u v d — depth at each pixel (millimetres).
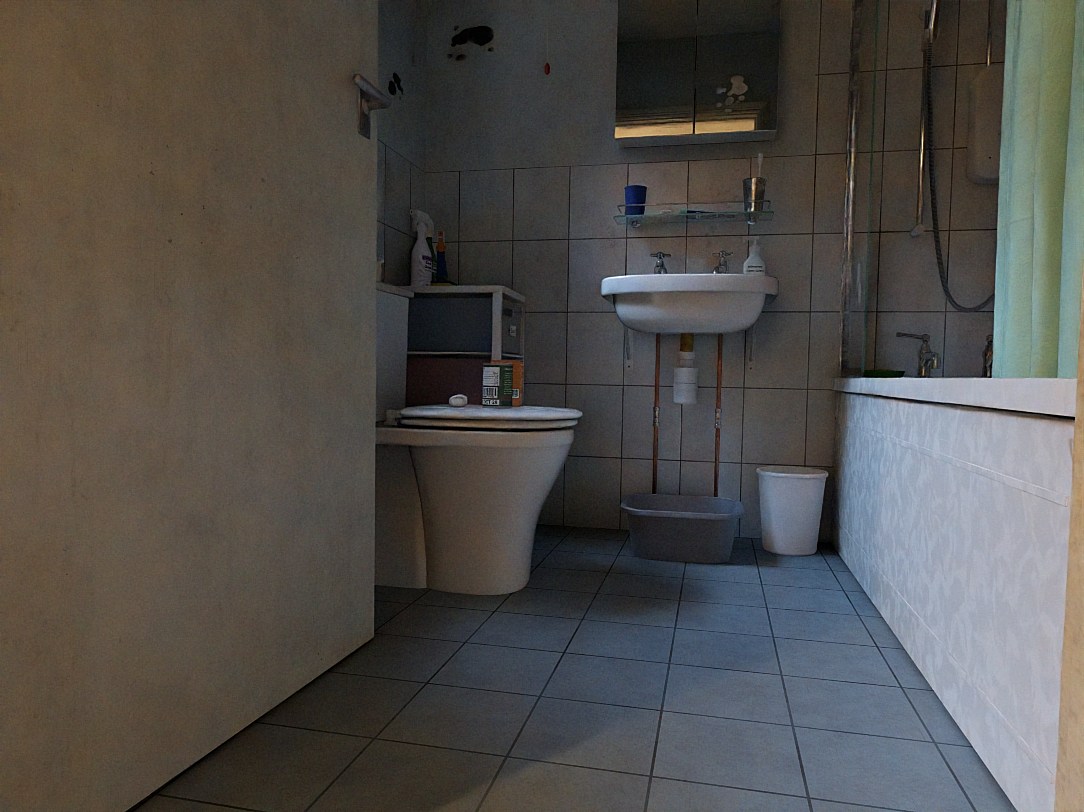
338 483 1317
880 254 2337
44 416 758
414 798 928
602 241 2530
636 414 2531
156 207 893
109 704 848
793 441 2420
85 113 794
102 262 821
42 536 760
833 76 2344
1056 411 802
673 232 2476
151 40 878
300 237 1182
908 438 1472
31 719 754
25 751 749
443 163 2644
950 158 2280
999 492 997
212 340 994
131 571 873
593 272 2542
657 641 1492
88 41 795
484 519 1757
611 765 1015
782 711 1189
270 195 1105
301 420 1200
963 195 2277
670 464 2513
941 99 2279
